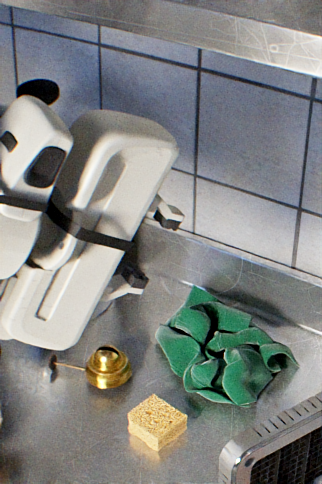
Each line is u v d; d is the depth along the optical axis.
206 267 1.148
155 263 1.185
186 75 0.997
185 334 1.104
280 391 1.044
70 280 0.631
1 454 0.915
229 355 1.015
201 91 1.003
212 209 1.108
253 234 1.105
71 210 0.591
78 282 0.638
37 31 1.049
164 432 0.942
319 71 0.588
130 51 1.010
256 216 1.085
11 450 0.922
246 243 1.119
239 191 1.073
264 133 1.003
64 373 1.024
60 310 0.644
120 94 1.056
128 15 0.623
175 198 1.123
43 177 0.538
